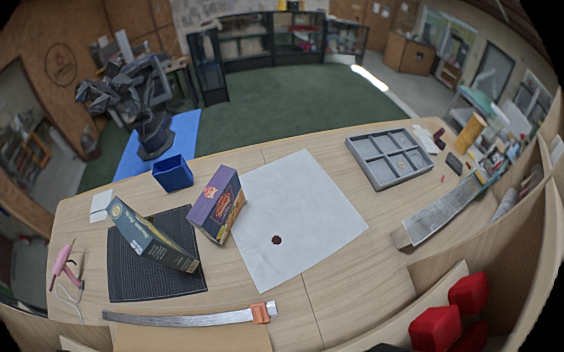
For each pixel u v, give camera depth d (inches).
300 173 19.83
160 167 17.92
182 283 13.26
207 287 13.25
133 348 8.10
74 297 10.00
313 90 96.88
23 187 53.39
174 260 10.78
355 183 18.79
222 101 90.38
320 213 16.99
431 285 9.40
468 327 3.52
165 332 10.32
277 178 19.55
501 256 3.52
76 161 76.26
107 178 65.57
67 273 9.57
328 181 19.07
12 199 17.81
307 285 13.21
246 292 13.06
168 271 13.83
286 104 88.60
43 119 76.84
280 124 78.82
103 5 59.70
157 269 13.85
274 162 20.86
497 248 3.97
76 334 4.79
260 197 18.28
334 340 10.10
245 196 18.20
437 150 21.41
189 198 18.51
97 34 67.93
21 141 54.98
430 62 118.26
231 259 14.78
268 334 10.73
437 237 13.98
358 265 13.78
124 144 79.19
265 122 79.91
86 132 73.30
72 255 13.29
